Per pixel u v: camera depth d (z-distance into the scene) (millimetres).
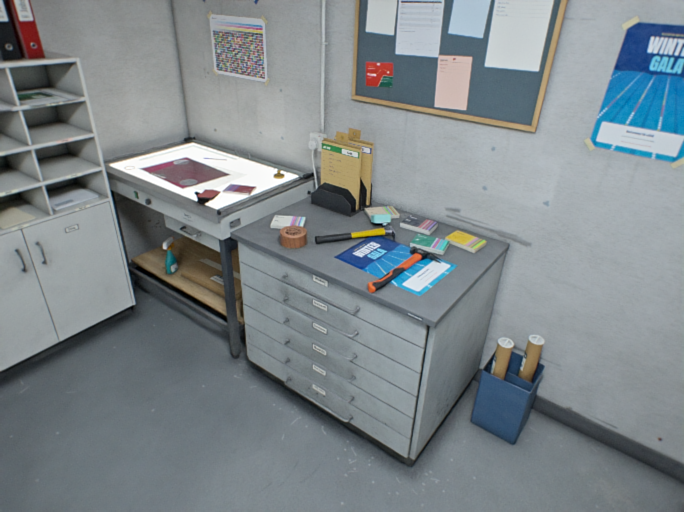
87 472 2023
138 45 2811
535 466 2107
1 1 1987
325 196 2358
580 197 1880
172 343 2747
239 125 2936
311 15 2317
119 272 2775
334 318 1941
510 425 2162
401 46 2081
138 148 3018
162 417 2283
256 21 2539
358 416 2096
